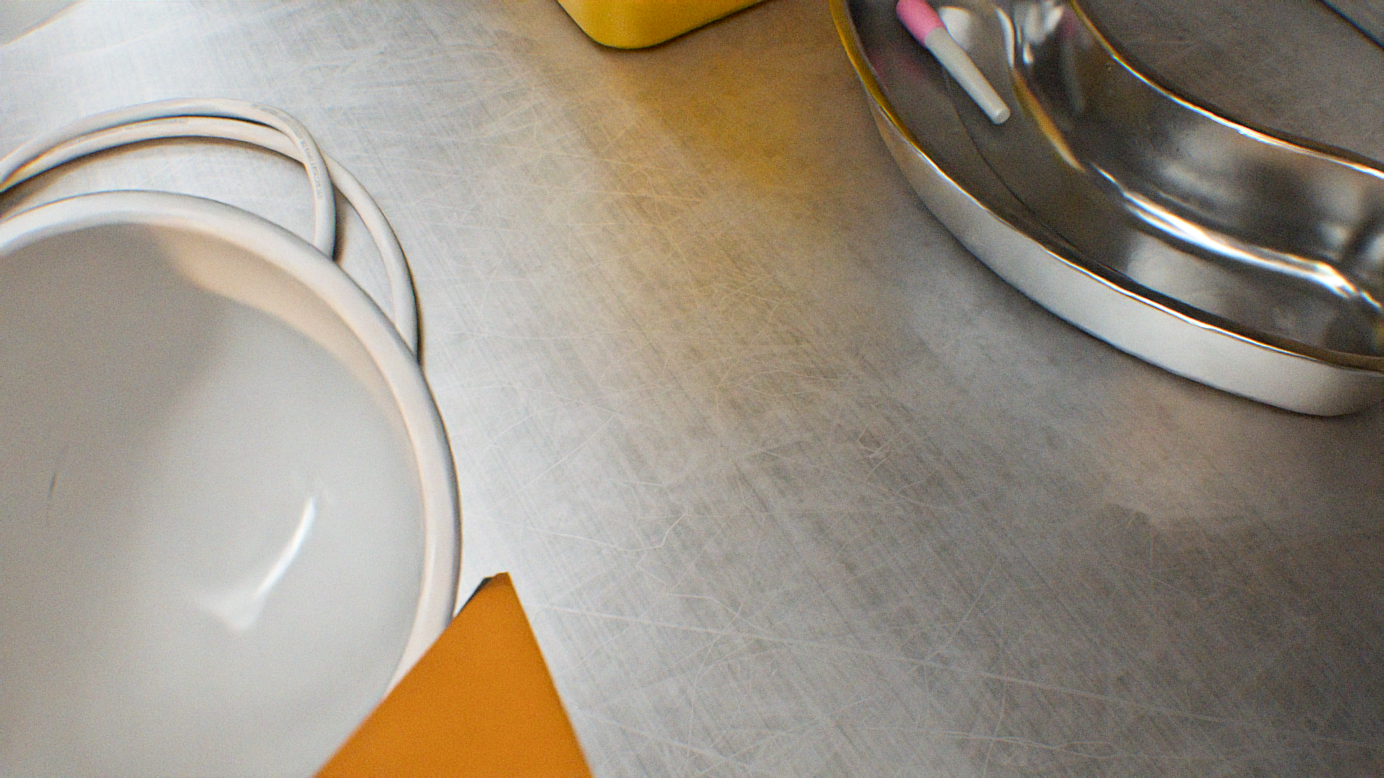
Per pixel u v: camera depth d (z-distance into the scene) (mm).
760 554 321
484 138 421
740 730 295
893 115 349
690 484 335
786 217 387
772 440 341
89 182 433
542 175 408
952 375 347
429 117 430
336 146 427
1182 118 346
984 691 294
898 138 366
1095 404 337
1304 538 306
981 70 417
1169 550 309
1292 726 279
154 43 478
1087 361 345
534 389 358
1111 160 375
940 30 412
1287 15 425
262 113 429
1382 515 307
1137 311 317
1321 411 317
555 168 409
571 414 352
